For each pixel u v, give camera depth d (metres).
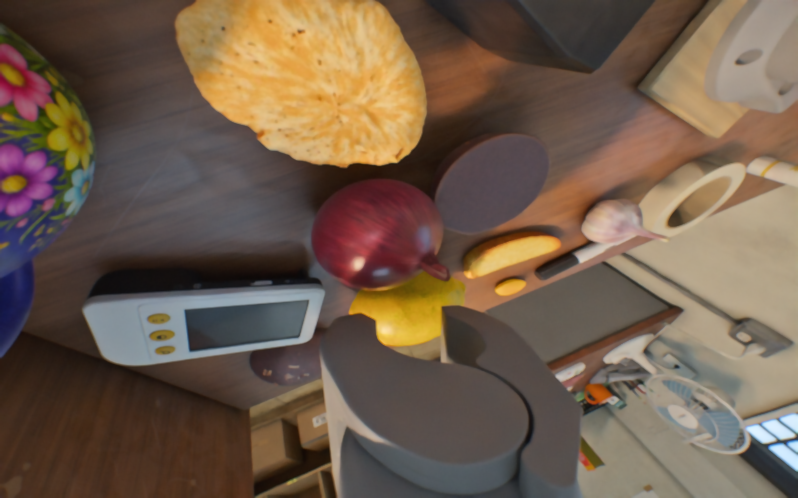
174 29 0.123
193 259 0.199
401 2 0.143
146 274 0.186
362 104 0.115
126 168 0.151
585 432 1.953
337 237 0.154
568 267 0.361
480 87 0.186
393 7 0.143
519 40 0.130
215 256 0.203
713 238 0.916
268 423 2.059
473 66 0.176
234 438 0.329
